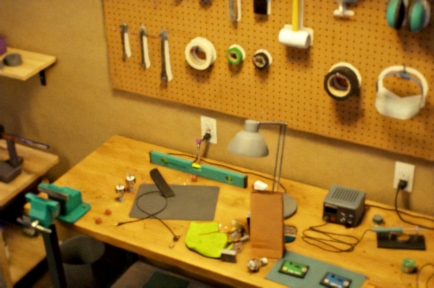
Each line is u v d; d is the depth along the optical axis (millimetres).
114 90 3198
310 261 2483
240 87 2827
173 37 2872
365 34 2464
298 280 2402
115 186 2931
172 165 3016
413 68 2435
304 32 2541
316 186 2900
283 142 2663
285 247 2558
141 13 2894
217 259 2517
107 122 3313
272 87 2753
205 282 3497
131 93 3156
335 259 2490
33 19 3240
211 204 2795
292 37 2544
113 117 3279
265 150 2383
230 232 2629
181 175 2983
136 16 2914
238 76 2807
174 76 2963
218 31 2755
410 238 2551
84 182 2965
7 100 3591
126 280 3449
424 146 2551
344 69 2521
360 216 2675
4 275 3407
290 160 2903
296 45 2552
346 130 2681
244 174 2972
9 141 3263
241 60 2765
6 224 3879
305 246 2558
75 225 2725
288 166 2922
